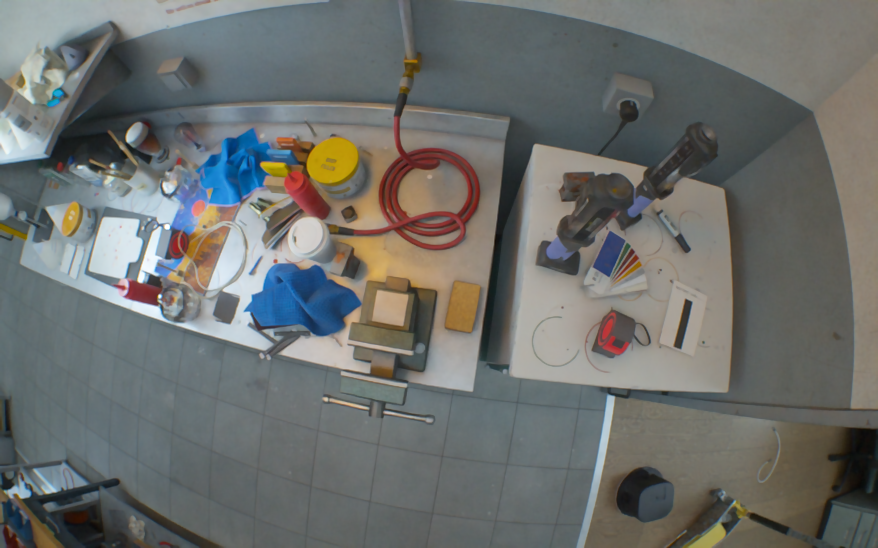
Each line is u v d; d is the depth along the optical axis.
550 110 0.795
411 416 0.704
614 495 1.471
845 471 1.313
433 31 0.617
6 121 0.418
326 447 1.570
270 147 0.912
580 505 1.469
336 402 0.713
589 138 0.866
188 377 1.651
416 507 1.494
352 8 0.571
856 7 0.213
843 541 0.912
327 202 0.881
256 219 0.877
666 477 1.474
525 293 0.736
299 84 0.814
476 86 0.762
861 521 0.846
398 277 0.832
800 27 0.332
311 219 0.735
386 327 0.712
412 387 1.635
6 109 0.314
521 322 0.722
